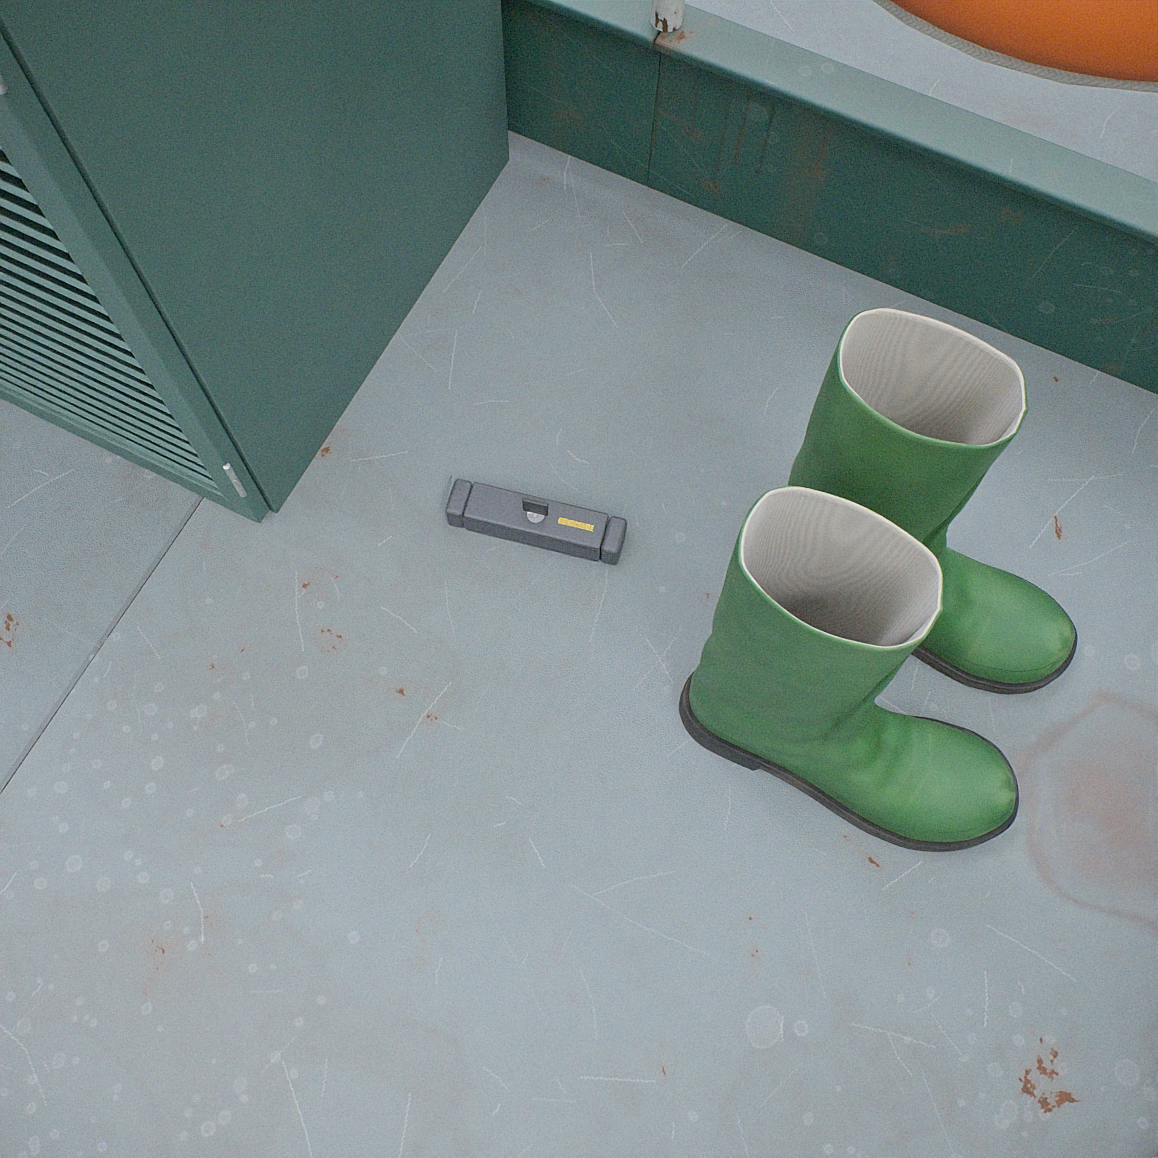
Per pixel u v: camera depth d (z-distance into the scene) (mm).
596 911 935
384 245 1024
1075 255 1022
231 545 1049
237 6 691
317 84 810
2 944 917
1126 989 920
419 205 1056
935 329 729
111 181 654
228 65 707
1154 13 682
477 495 1034
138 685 998
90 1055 888
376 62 872
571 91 1137
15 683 997
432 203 1081
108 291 720
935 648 995
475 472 1081
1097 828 967
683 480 1082
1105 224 951
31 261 740
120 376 861
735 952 925
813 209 1123
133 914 927
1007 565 1055
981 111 1257
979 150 965
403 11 877
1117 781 983
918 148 972
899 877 950
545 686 1005
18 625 1017
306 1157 865
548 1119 877
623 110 1126
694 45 1003
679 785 975
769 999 912
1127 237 979
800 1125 879
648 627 1027
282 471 1031
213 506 1063
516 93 1176
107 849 946
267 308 880
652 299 1156
